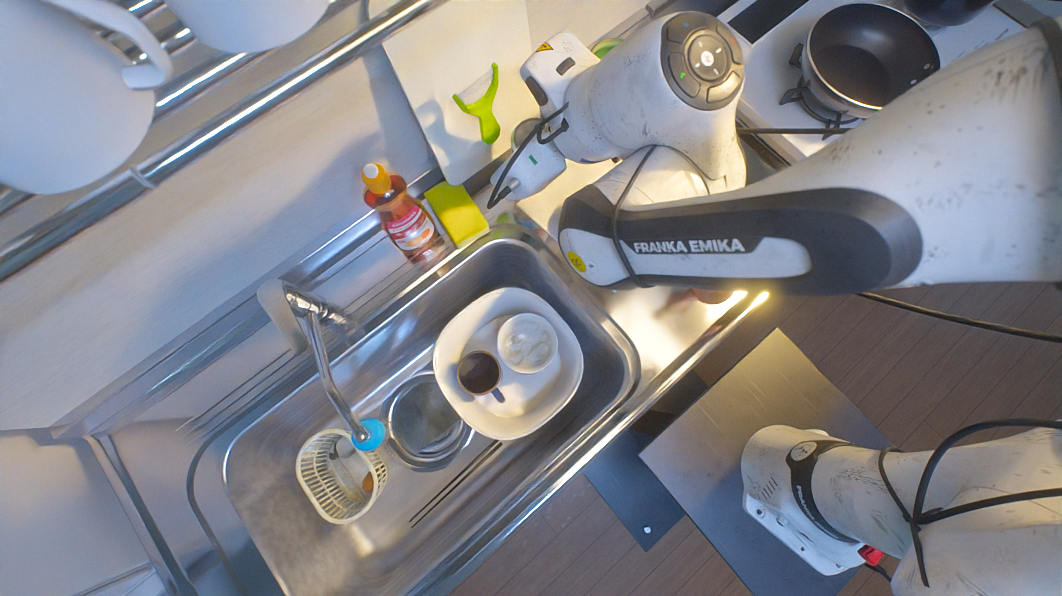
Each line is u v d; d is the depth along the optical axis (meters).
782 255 0.205
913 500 0.408
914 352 1.428
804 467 0.522
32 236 0.175
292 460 0.744
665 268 0.277
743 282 0.233
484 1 0.477
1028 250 0.153
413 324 0.727
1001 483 0.327
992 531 0.293
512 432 0.697
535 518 1.301
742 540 0.617
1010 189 0.146
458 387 0.762
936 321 1.455
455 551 0.571
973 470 0.359
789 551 0.613
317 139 0.498
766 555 0.612
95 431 0.606
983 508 0.318
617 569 1.264
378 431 0.488
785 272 0.210
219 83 0.203
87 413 0.574
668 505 1.297
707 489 0.635
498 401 0.727
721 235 0.223
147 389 0.616
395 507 0.754
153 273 0.490
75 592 0.510
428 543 0.697
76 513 0.570
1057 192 0.138
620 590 1.250
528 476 0.601
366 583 0.673
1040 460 0.324
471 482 0.762
